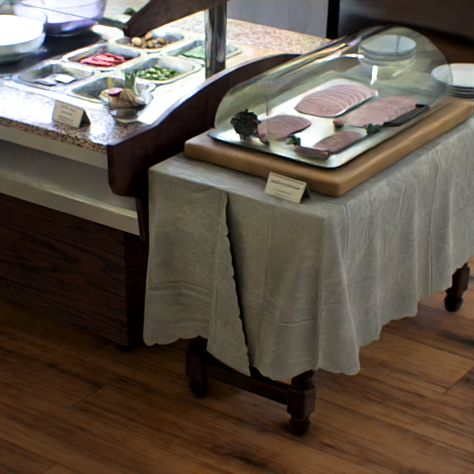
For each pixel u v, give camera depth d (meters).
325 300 2.910
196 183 2.927
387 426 3.285
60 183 3.275
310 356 2.990
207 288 3.047
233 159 2.956
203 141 3.013
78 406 3.351
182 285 3.084
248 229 2.891
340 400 3.384
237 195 2.876
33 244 3.467
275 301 2.937
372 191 2.906
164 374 3.483
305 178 2.869
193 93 3.096
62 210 3.287
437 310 3.787
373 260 3.004
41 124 3.030
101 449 3.192
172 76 3.354
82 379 3.459
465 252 3.451
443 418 3.317
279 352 2.965
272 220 2.839
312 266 2.851
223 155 2.967
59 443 3.212
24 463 3.141
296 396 3.165
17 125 3.059
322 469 3.130
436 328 3.700
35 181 3.323
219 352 3.059
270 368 2.997
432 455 3.181
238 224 2.904
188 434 3.249
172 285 3.084
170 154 3.107
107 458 3.161
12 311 3.764
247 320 2.993
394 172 2.978
